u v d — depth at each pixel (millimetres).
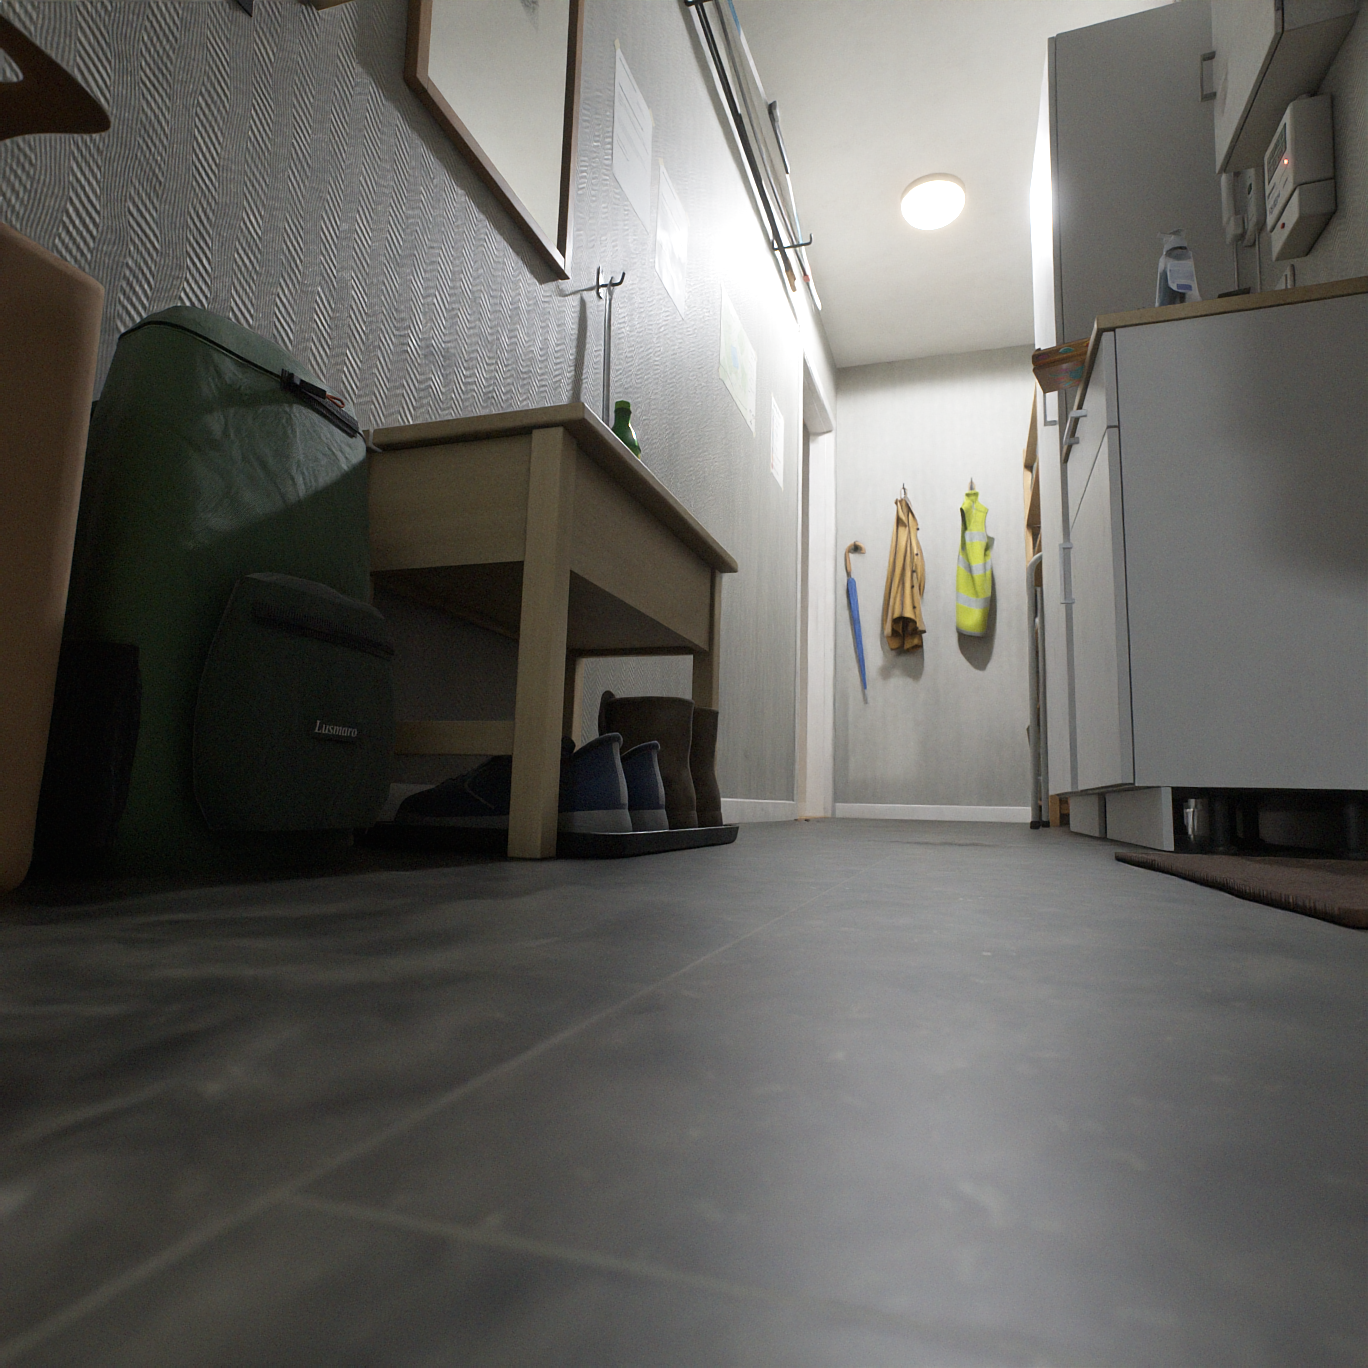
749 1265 107
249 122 858
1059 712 2139
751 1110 161
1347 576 1261
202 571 590
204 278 802
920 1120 158
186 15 796
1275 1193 132
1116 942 379
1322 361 1312
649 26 1963
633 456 976
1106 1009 250
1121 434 1386
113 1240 110
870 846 1251
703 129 2360
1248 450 1325
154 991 242
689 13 2256
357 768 681
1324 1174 140
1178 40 2078
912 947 354
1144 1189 131
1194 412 1357
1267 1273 109
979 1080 182
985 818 4149
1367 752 1222
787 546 3349
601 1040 205
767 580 3010
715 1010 238
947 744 4260
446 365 1173
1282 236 1541
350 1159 134
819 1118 157
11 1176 128
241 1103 157
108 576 548
